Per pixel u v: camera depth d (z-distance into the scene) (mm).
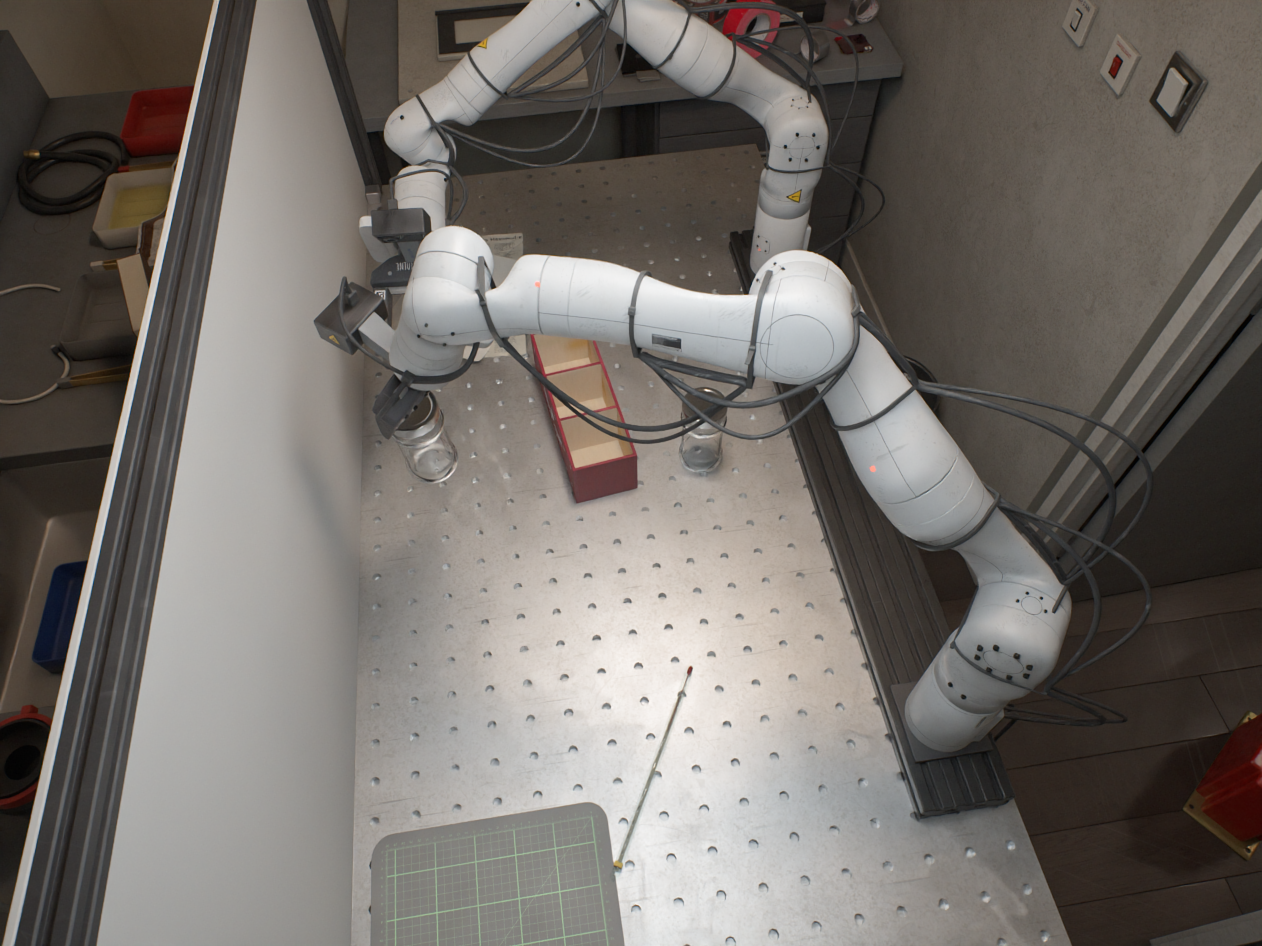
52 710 1172
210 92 932
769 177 1439
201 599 765
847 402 808
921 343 2405
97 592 591
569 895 1073
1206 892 1832
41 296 1626
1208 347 1466
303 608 1043
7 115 1818
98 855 513
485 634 1275
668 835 1113
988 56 1877
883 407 794
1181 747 2003
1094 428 1732
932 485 793
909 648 1208
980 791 1098
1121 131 1494
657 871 1089
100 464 1465
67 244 1708
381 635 1277
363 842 1115
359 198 1752
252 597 885
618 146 2981
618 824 1122
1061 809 1931
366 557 1352
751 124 2322
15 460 1426
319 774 1019
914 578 1277
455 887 1081
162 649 682
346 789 1117
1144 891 1835
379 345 957
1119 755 1995
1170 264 1421
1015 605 879
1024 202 1815
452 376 887
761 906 1065
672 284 1682
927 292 2325
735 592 1306
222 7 1027
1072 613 2197
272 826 855
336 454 1296
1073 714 2051
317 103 1491
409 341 854
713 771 1158
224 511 843
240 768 799
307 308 1246
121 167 1818
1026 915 1054
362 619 1292
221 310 908
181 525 746
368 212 1819
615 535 1366
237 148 1032
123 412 680
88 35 2265
